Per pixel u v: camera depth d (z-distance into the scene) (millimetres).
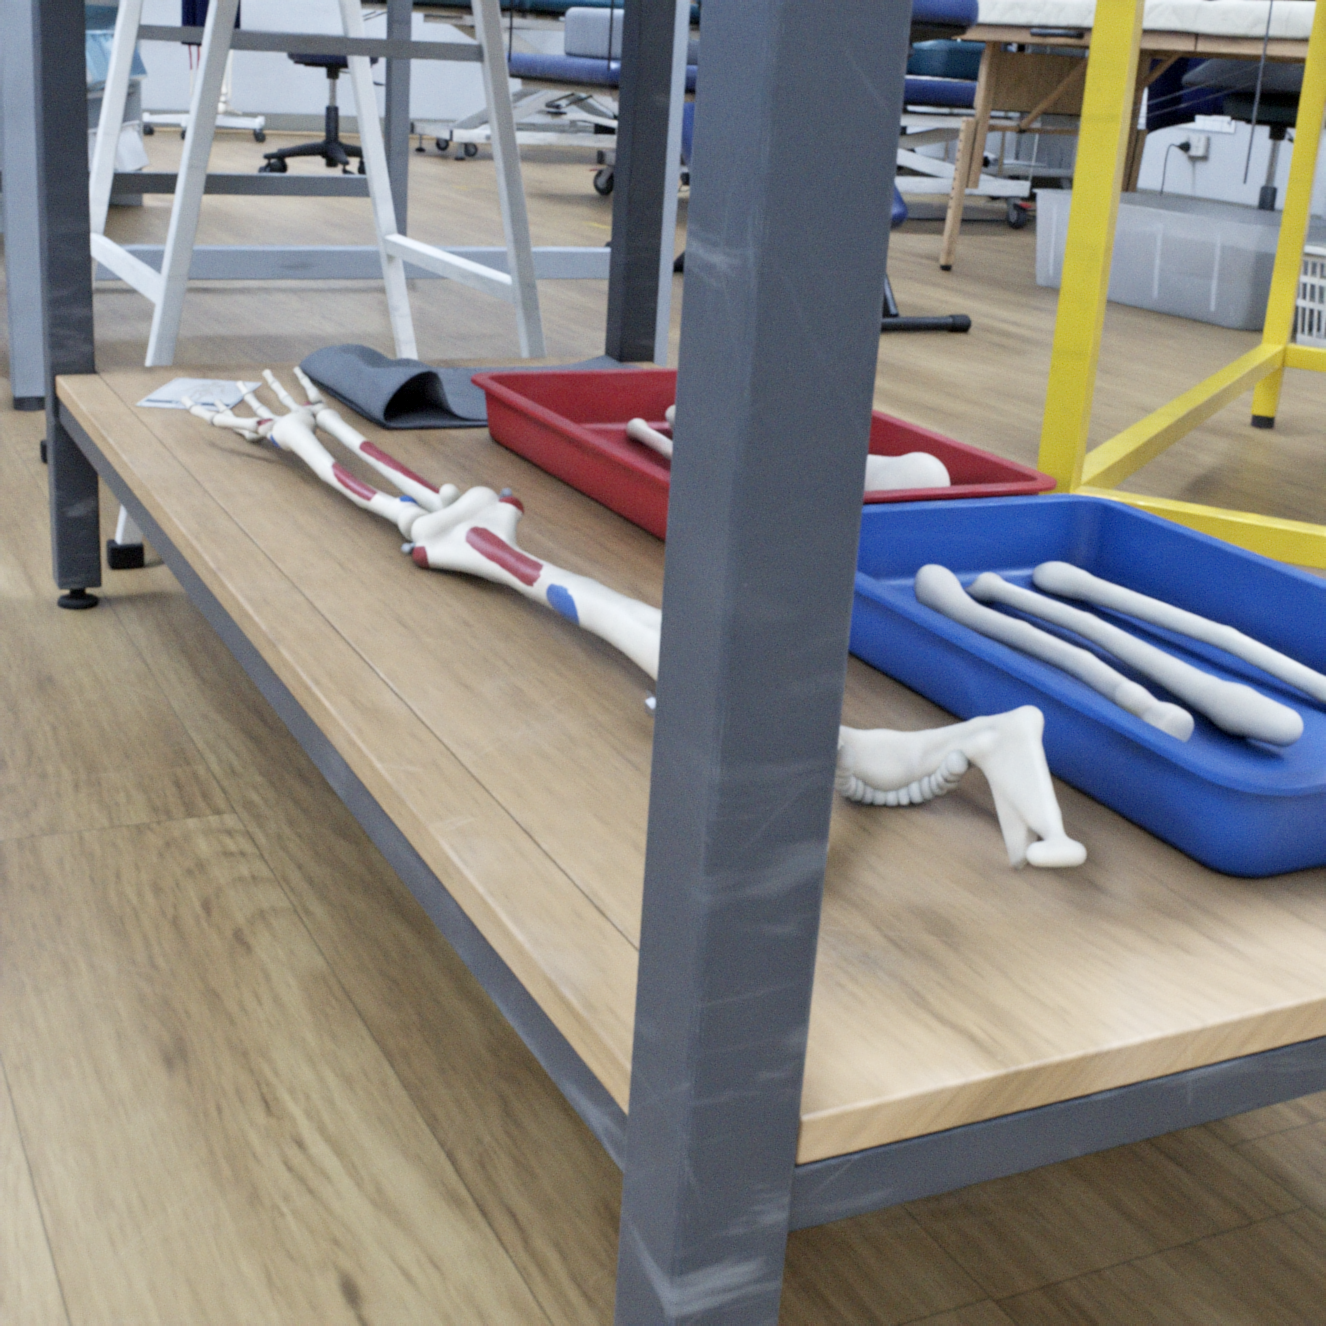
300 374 1411
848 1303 801
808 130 437
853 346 462
